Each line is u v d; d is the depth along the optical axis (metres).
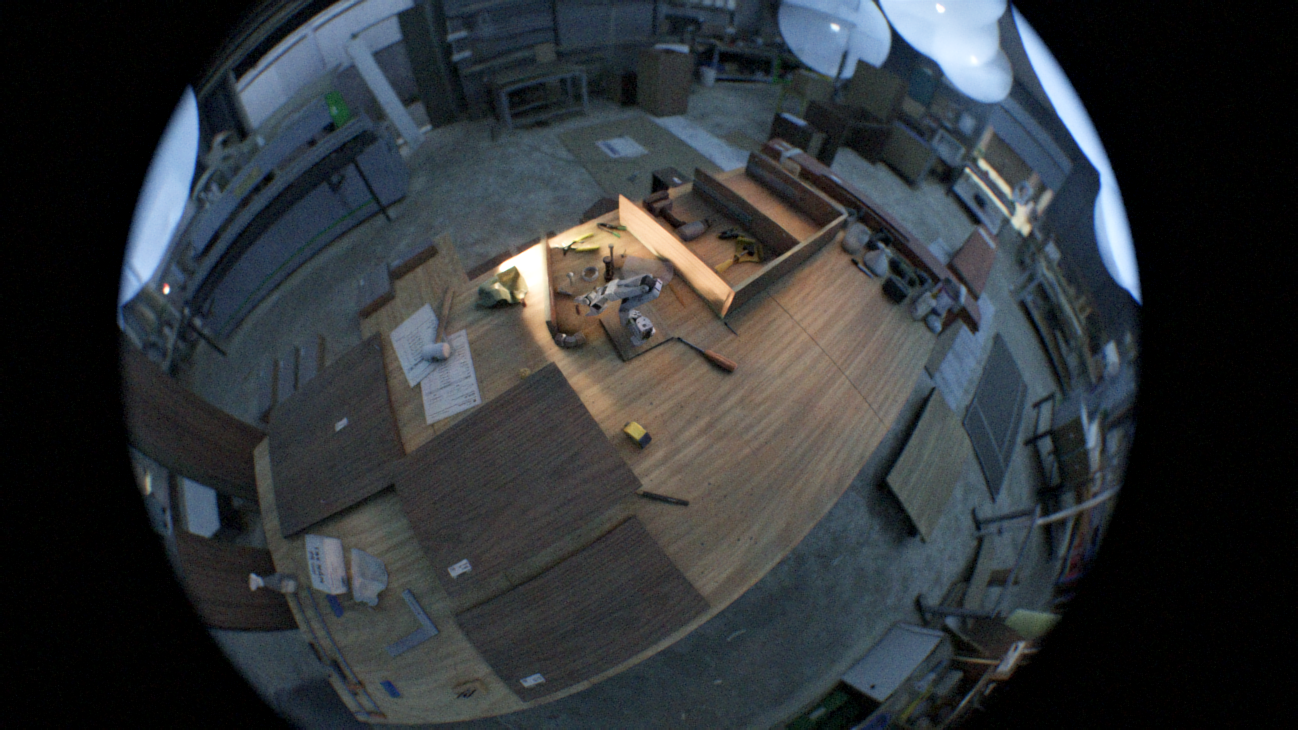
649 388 0.905
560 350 0.964
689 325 1.008
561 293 1.070
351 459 0.725
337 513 0.640
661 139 3.018
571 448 0.752
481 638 0.526
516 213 2.381
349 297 2.008
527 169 2.739
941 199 3.138
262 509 0.567
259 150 1.143
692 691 0.864
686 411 0.872
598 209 1.672
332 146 1.647
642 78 3.164
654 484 0.775
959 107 3.745
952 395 1.572
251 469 0.790
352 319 1.896
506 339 0.982
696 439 0.833
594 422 0.785
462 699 0.386
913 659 0.500
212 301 1.325
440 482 0.692
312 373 1.564
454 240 2.252
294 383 1.493
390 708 0.285
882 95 2.593
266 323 1.914
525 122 3.130
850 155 3.297
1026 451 1.198
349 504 0.652
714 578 0.647
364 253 2.267
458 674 0.456
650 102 3.341
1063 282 1.589
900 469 1.243
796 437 0.826
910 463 1.251
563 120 3.372
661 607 0.600
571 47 3.226
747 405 0.877
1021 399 1.437
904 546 1.131
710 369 0.934
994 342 1.783
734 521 0.721
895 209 2.690
